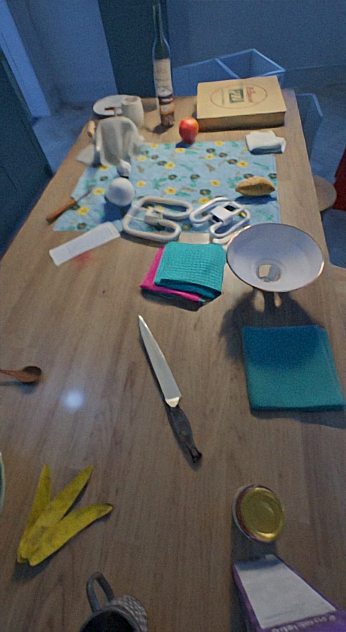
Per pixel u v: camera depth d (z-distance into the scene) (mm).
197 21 2960
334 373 528
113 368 589
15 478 493
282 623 203
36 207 932
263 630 200
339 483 442
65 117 3491
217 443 491
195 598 389
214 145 1026
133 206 845
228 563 405
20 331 664
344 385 522
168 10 2926
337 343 568
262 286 595
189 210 809
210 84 1215
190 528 430
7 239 2282
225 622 374
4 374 607
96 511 451
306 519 422
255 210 809
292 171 894
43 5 3035
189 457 484
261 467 465
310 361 543
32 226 878
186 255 699
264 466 465
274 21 2886
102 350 614
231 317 626
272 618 213
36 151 2472
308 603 223
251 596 264
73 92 3643
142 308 664
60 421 540
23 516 461
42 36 3245
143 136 1121
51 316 679
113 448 504
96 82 3524
